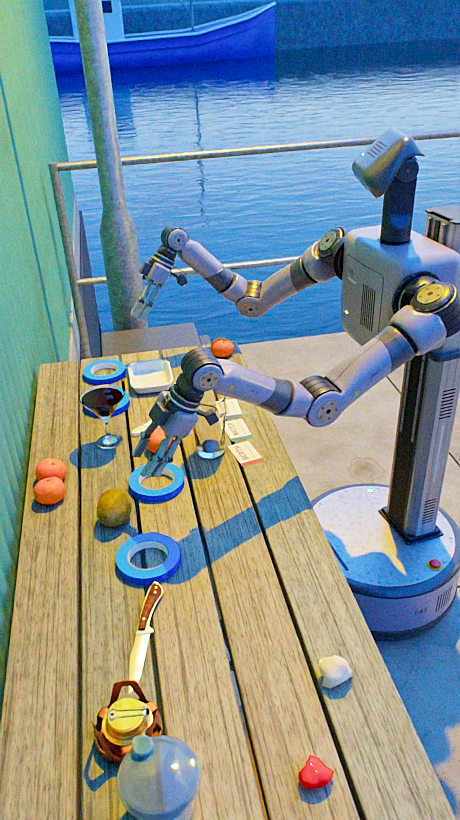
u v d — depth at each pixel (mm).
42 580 1271
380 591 1911
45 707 1042
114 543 1348
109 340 2510
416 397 1839
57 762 966
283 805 901
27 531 1391
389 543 2067
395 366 1415
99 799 919
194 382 1219
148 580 1243
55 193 3154
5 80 2306
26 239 2247
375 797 904
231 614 1181
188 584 1245
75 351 3538
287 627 1151
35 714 1033
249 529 1365
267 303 1962
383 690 1040
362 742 970
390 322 1442
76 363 2024
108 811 905
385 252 1509
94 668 1099
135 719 957
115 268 2509
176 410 1250
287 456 1571
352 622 1154
